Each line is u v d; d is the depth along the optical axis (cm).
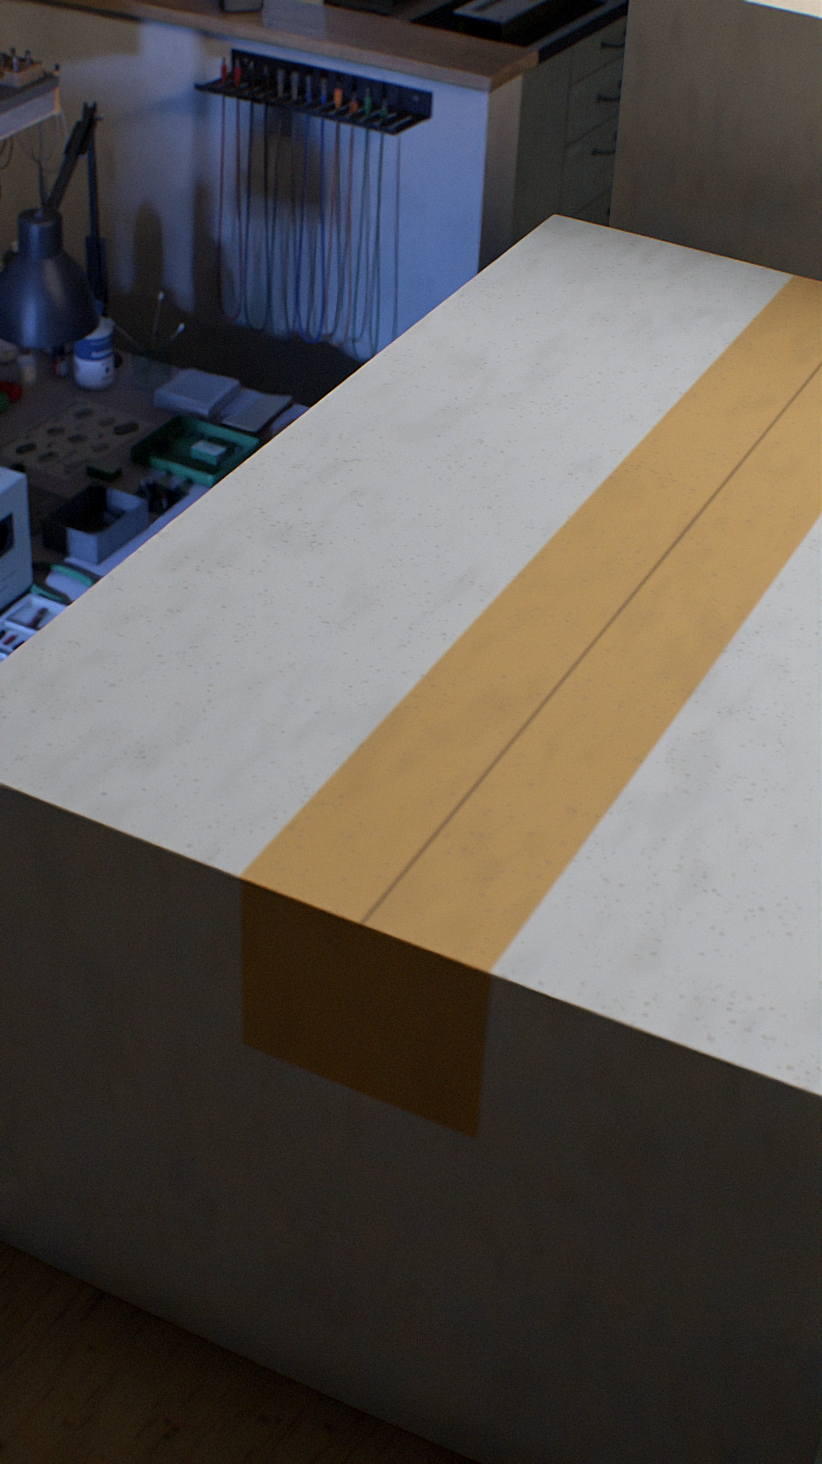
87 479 308.4
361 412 51.5
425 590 45.2
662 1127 35.7
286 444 50.0
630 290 57.9
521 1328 40.4
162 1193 43.7
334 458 49.6
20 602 279.2
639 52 63.8
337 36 339.1
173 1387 44.9
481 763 40.4
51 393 329.5
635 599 45.3
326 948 37.3
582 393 52.8
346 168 350.4
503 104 335.9
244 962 38.6
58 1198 45.7
